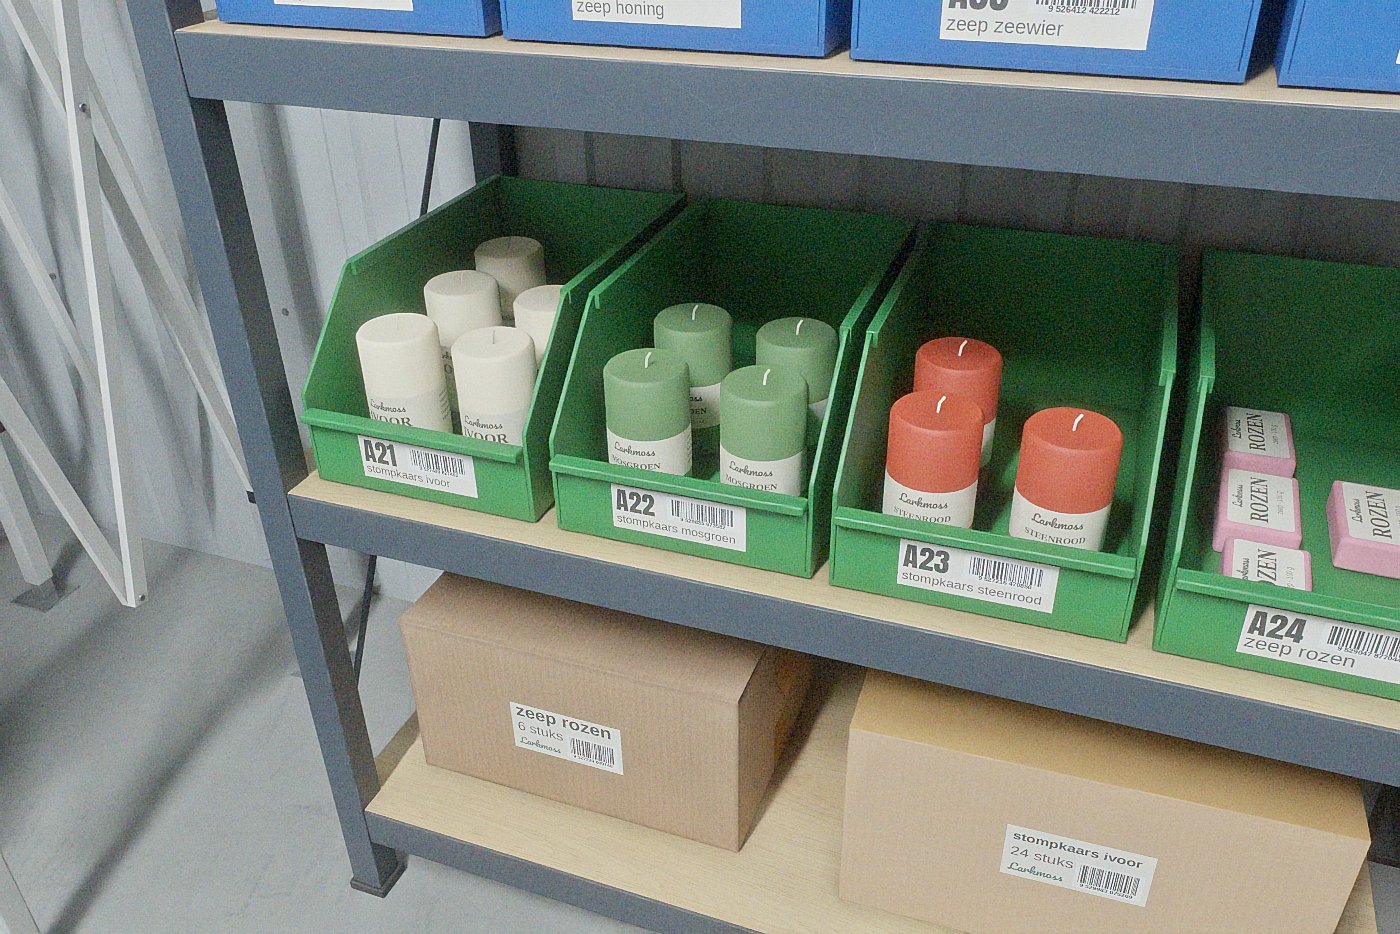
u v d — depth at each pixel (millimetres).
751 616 873
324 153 1363
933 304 1097
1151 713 788
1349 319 973
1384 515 873
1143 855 944
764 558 879
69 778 1418
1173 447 932
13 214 1370
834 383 847
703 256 1152
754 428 862
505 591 1184
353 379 1027
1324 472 979
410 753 1265
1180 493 788
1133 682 780
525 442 906
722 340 971
